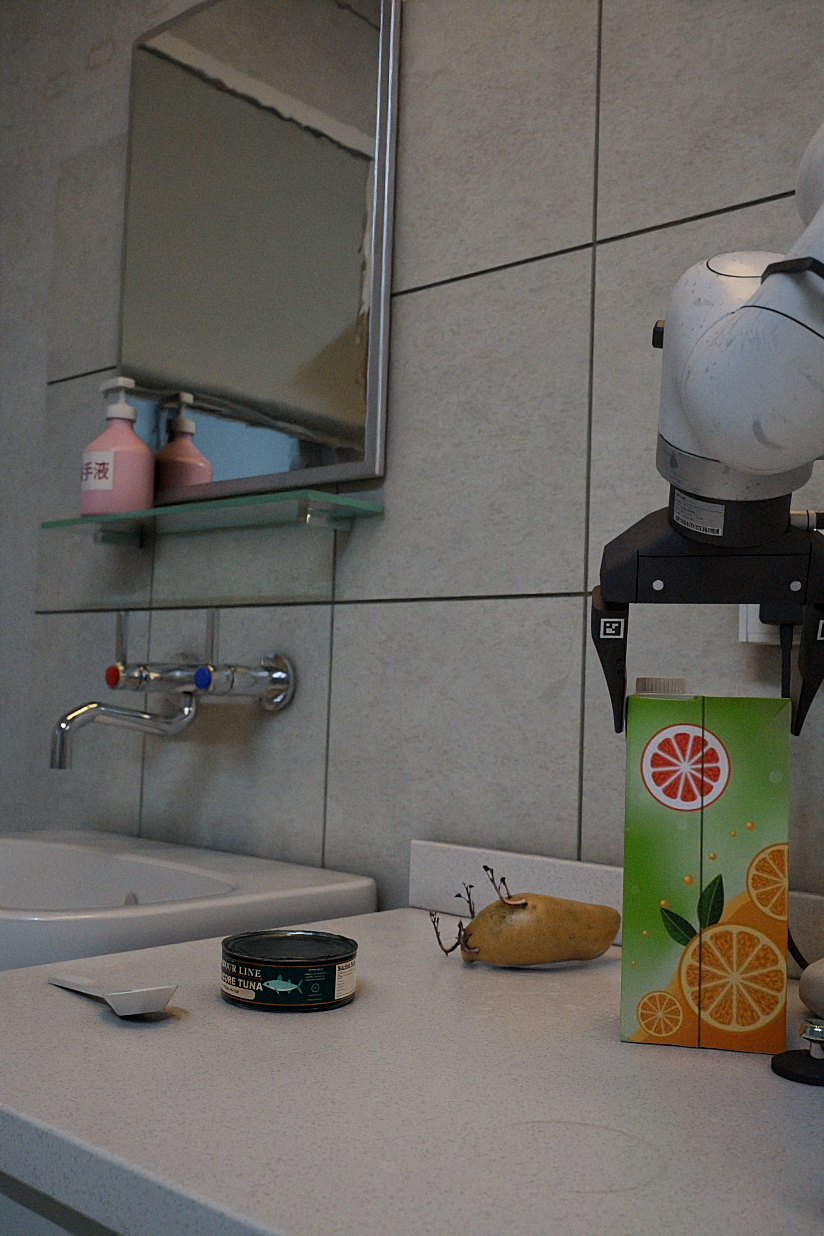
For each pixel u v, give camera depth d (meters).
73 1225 0.540
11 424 1.680
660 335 0.623
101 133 1.584
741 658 0.939
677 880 0.696
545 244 1.092
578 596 1.045
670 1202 0.474
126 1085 0.591
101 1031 0.682
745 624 0.901
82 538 1.540
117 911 0.936
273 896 1.042
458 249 1.159
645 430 1.010
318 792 1.231
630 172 1.038
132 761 1.439
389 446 1.200
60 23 1.670
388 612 1.186
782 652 0.865
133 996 0.691
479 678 1.106
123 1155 0.503
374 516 1.207
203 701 1.361
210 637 1.212
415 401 1.182
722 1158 0.523
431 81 1.198
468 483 1.131
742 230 0.964
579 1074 0.633
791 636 0.863
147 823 1.412
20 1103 0.561
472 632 1.115
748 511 0.610
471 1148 0.524
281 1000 0.733
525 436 1.091
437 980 0.832
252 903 1.021
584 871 0.995
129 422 1.391
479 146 1.151
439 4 1.198
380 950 0.923
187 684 1.270
